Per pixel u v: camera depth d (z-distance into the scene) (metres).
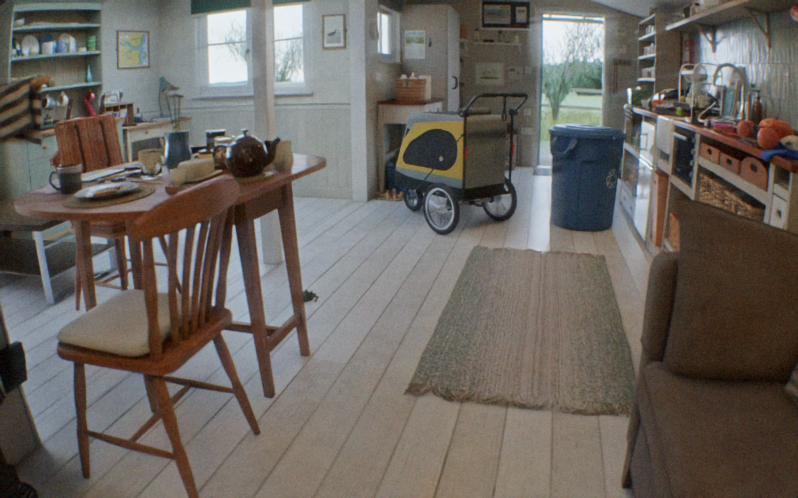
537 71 6.467
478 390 1.937
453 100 6.020
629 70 6.193
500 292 2.823
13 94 1.052
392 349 2.257
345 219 4.298
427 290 2.878
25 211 1.472
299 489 1.449
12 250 3.034
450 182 3.818
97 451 1.537
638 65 5.557
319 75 4.738
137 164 2.132
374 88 4.854
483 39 6.532
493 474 1.508
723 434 0.894
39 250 2.540
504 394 1.905
